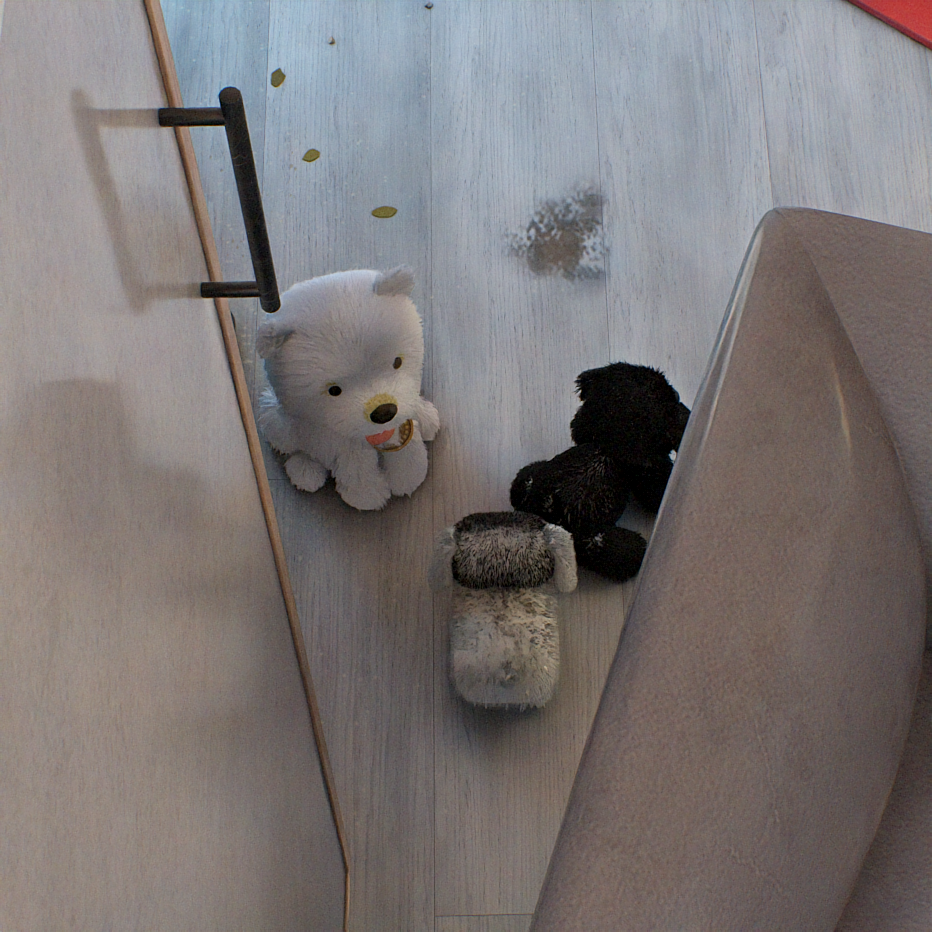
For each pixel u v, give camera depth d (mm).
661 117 2328
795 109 2328
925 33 2360
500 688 1918
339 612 2033
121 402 801
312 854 1511
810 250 1352
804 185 2276
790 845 1220
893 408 1348
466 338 2188
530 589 1948
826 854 1253
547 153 2307
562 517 1983
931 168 2282
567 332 2189
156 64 908
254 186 947
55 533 680
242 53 2389
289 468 2093
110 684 767
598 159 2301
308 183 2295
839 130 2312
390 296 1961
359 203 2280
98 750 742
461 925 1875
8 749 612
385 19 2409
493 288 2219
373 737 1967
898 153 2294
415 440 2054
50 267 683
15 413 629
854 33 2380
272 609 1291
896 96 2333
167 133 932
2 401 614
